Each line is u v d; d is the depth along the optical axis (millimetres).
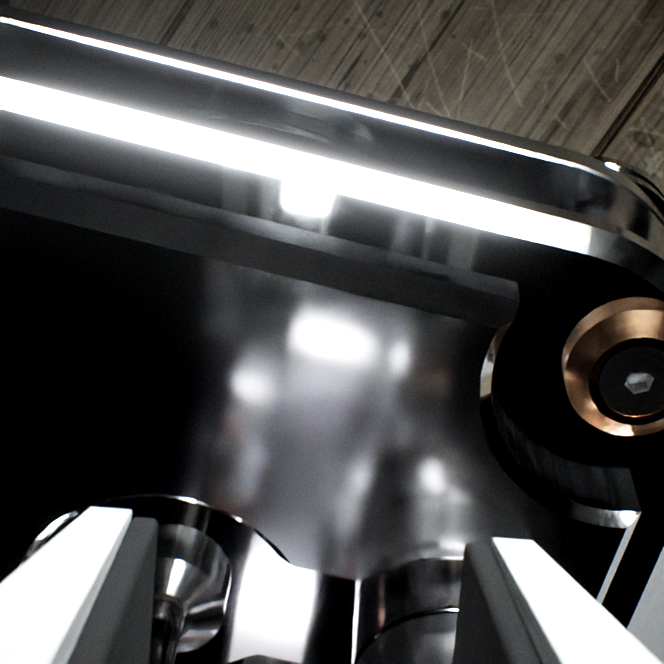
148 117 123
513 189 144
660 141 331
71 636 71
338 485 132
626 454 135
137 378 128
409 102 371
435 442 129
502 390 132
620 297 127
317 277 122
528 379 131
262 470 132
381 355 125
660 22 337
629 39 340
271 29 401
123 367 127
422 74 370
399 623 139
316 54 391
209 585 141
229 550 143
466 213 124
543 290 127
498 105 356
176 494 133
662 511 138
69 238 121
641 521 139
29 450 132
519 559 91
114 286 123
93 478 133
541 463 136
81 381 128
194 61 141
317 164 124
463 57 365
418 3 376
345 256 124
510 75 356
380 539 135
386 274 124
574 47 348
